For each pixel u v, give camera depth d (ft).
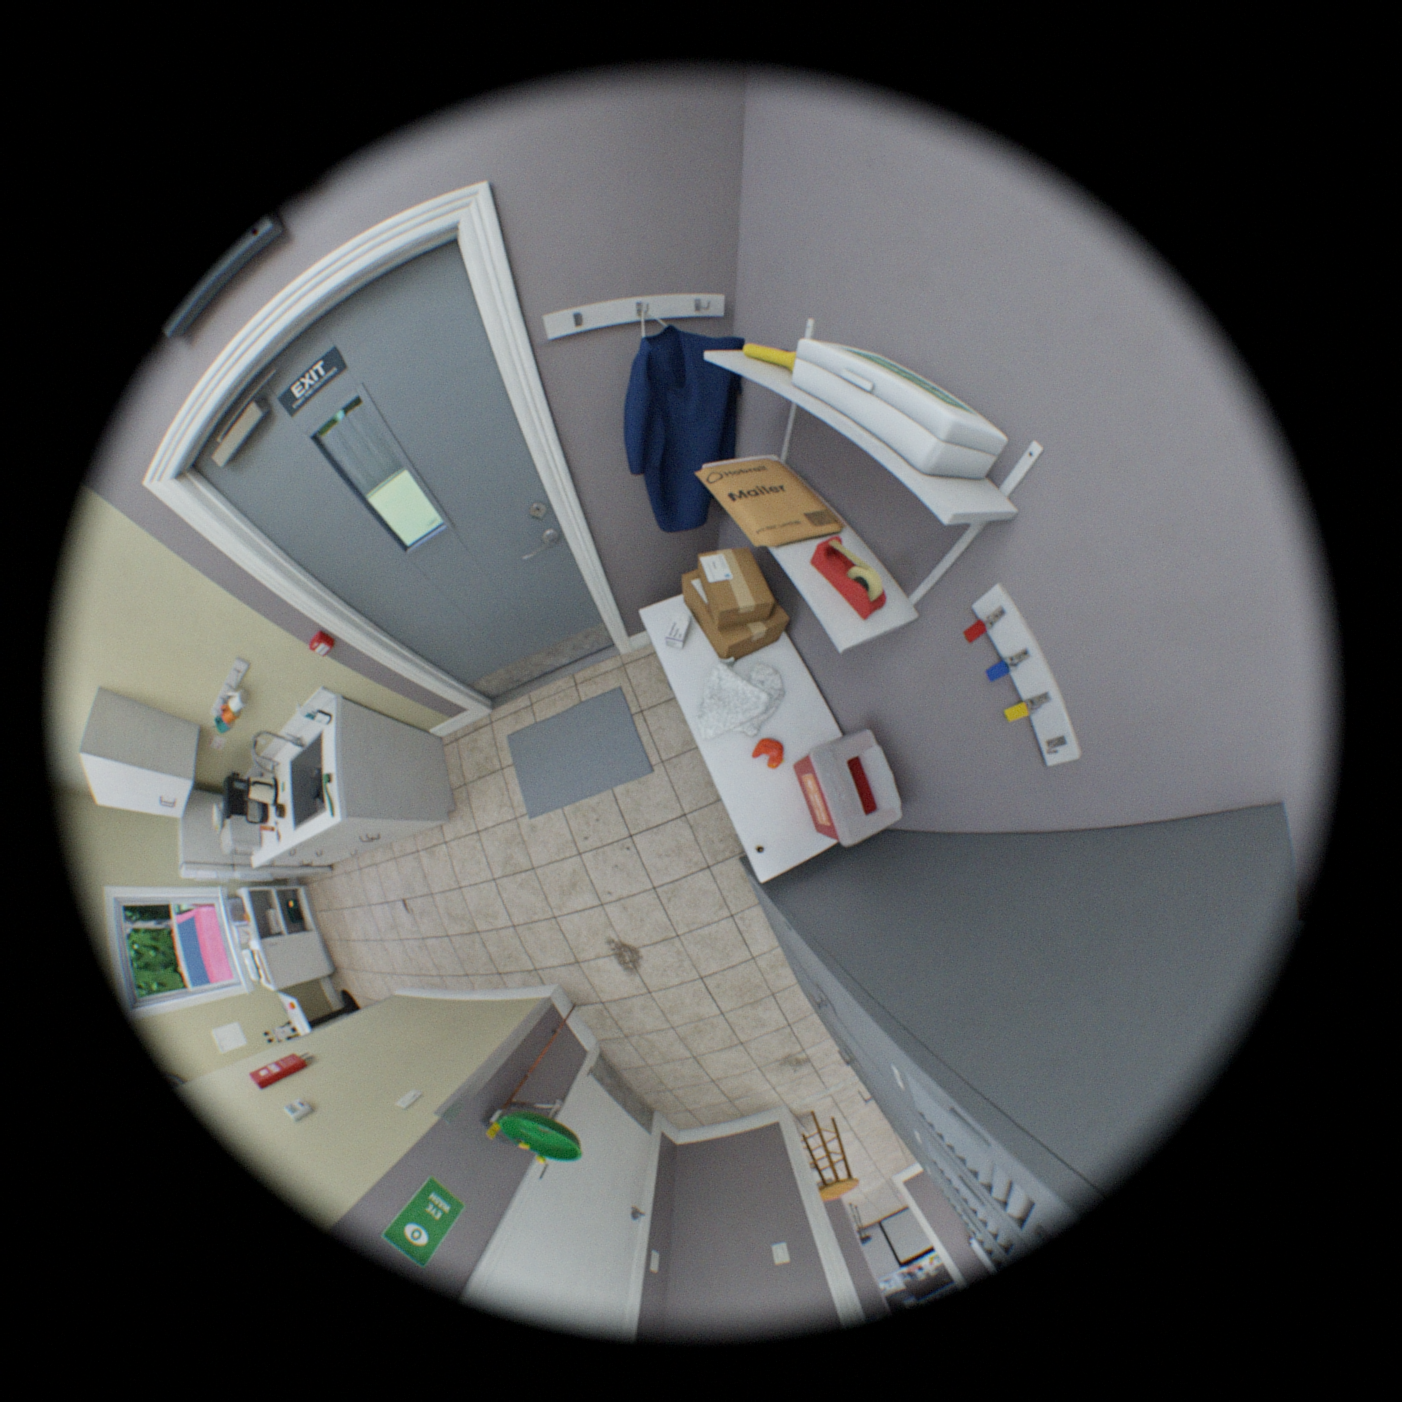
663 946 4.598
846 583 1.593
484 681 5.328
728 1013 4.095
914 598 1.656
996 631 1.141
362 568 2.103
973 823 1.673
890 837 2.654
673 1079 3.430
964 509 0.669
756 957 4.505
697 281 0.944
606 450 2.425
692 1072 3.518
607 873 5.022
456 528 2.548
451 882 4.781
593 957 4.483
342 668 2.709
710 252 0.666
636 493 3.085
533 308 0.830
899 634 1.965
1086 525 0.450
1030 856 0.964
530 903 4.776
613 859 5.104
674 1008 4.146
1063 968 0.287
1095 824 0.651
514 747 5.680
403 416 1.151
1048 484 0.531
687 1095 3.224
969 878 1.246
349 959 3.474
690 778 5.552
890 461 0.761
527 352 1.159
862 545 1.841
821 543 1.595
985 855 1.323
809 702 3.356
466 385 1.271
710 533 4.172
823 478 1.902
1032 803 1.123
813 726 3.274
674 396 1.943
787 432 1.879
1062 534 0.587
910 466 0.723
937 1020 0.517
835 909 1.905
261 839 1.917
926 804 2.209
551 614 4.681
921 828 2.341
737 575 2.879
